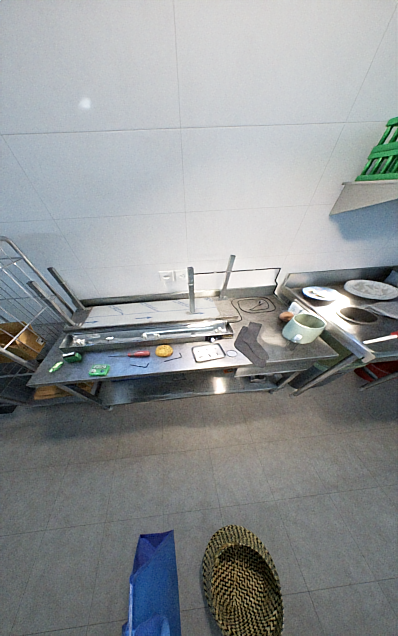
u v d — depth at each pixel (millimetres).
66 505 959
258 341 894
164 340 871
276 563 784
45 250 899
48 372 791
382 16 480
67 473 1069
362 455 1081
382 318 935
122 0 432
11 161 635
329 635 655
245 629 634
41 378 766
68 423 1304
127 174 693
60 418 1336
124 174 692
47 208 757
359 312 1020
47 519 920
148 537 856
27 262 898
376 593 717
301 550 809
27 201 731
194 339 889
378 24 489
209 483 1006
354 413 1279
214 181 736
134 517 913
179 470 1059
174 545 827
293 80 551
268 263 1090
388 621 671
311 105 595
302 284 1222
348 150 697
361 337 828
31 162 641
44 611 716
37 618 704
